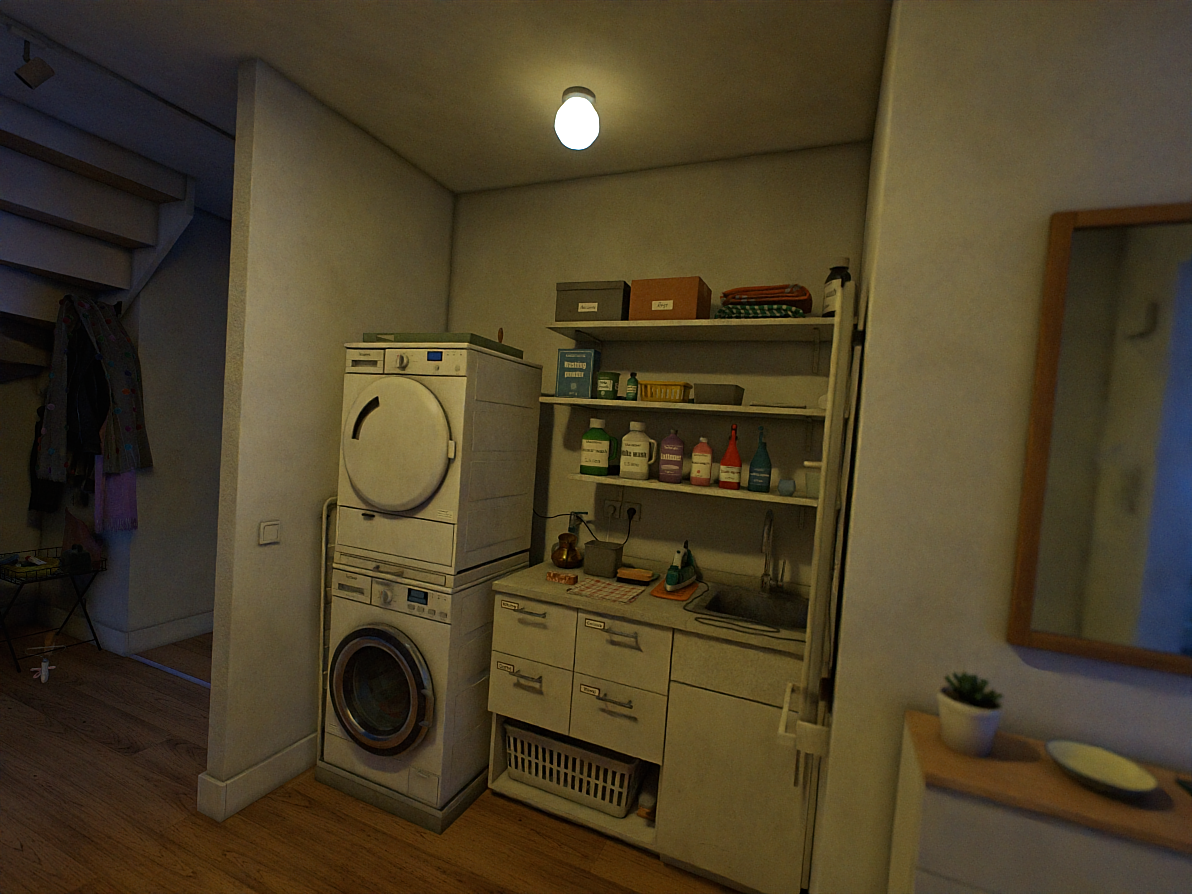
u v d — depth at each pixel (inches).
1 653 124.22
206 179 116.33
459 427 77.78
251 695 81.88
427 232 108.03
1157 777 36.64
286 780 87.89
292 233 81.77
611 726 77.21
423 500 79.18
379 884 69.96
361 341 95.29
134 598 128.26
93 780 85.15
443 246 112.66
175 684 116.12
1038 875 33.33
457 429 77.92
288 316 82.29
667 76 72.58
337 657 84.97
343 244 90.22
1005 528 41.97
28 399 138.26
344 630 86.90
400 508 80.40
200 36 71.43
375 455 81.36
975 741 37.31
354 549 86.02
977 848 34.56
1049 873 33.12
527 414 93.66
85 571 124.66
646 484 85.17
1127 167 38.97
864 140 84.05
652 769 86.54
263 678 83.46
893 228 44.79
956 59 42.98
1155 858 31.19
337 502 87.28
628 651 76.11
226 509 78.24
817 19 61.15
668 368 96.96
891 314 44.90
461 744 83.58
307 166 83.11
